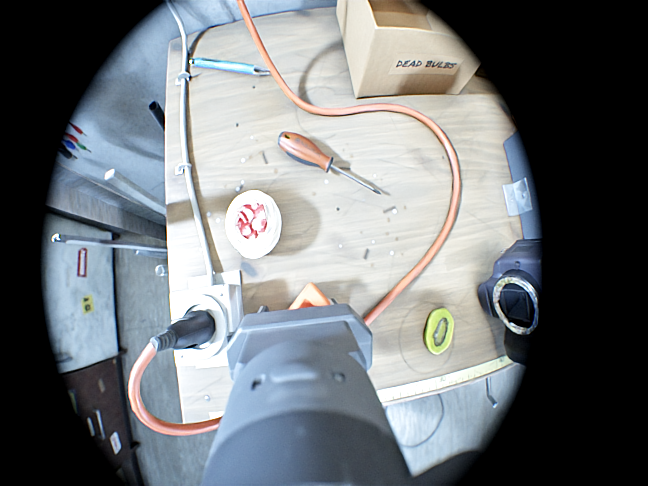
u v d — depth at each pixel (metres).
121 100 0.412
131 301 1.155
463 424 1.034
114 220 0.255
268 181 0.295
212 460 0.072
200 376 0.278
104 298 1.004
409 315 0.274
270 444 0.062
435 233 0.281
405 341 0.272
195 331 0.195
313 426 0.066
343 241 0.285
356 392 0.085
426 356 0.269
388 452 0.064
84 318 0.869
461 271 0.276
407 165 0.290
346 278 0.281
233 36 0.317
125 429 0.990
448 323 0.266
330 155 0.295
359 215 0.287
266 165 0.297
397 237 0.282
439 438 1.035
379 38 0.212
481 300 0.264
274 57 0.311
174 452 1.081
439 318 0.267
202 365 0.276
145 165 0.655
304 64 0.308
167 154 0.304
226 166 0.299
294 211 0.290
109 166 0.612
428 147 0.291
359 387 0.090
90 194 0.215
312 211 0.290
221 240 0.291
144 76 0.378
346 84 0.303
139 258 1.173
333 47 0.309
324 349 0.107
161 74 0.386
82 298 0.871
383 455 0.062
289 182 0.294
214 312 0.228
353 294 0.279
